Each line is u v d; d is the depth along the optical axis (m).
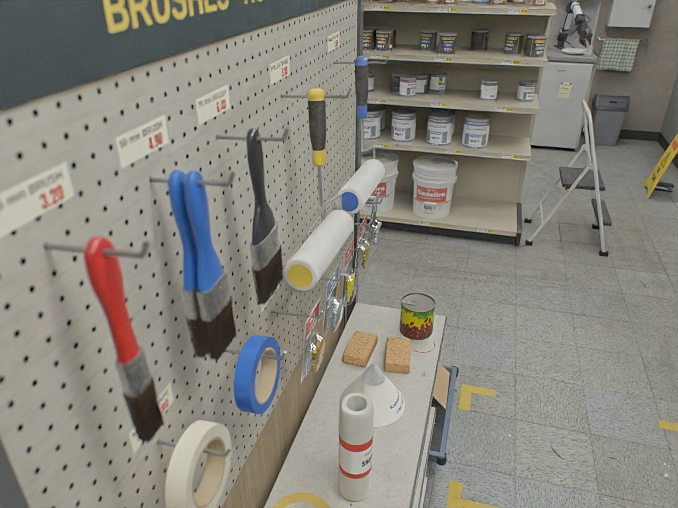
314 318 0.981
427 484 1.966
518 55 3.409
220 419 0.830
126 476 0.605
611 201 4.460
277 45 0.851
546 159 5.341
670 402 2.496
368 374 1.249
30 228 0.429
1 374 0.421
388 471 1.133
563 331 2.958
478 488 2.103
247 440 0.953
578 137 5.476
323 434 1.220
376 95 3.694
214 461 0.702
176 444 0.653
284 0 0.844
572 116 5.362
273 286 0.787
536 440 2.306
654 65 5.509
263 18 0.780
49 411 0.476
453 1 3.281
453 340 2.892
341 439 1.005
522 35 3.368
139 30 0.519
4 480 0.427
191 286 0.603
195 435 0.639
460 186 4.198
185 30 0.594
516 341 2.884
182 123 0.620
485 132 3.590
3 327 0.417
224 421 0.846
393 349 1.431
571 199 4.497
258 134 0.689
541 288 3.330
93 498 0.553
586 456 2.234
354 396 1.000
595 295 3.261
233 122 0.741
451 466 2.192
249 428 0.955
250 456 1.066
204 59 0.647
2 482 0.425
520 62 3.294
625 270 3.512
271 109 0.862
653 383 2.605
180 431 0.712
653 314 3.092
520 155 3.548
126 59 0.506
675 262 3.599
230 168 0.751
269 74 0.837
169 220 0.620
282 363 1.085
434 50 3.552
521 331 2.959
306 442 1.200
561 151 5.548
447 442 2.298
